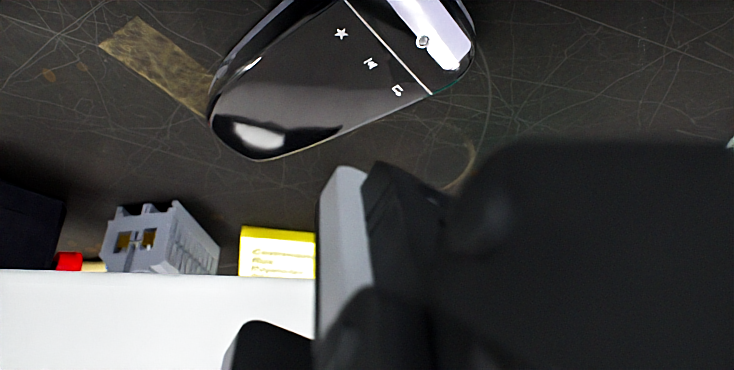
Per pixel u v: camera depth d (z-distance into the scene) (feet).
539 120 0.897
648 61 0.792
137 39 0.755
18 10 0.715
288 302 0.488
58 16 0.723
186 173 1.015
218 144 0.945
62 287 0.478
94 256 1.288
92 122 0.897
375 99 0.737
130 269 1.042
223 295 0.486
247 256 1.233
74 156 0.971
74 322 0.463
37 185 1.045
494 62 0.793
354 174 0.285
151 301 0.478
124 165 0.994
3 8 0.712
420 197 0.236
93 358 0.448
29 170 1.005
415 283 0.173
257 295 0.489
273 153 0.853
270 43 0.669
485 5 0.712
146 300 0.478
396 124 0.904
